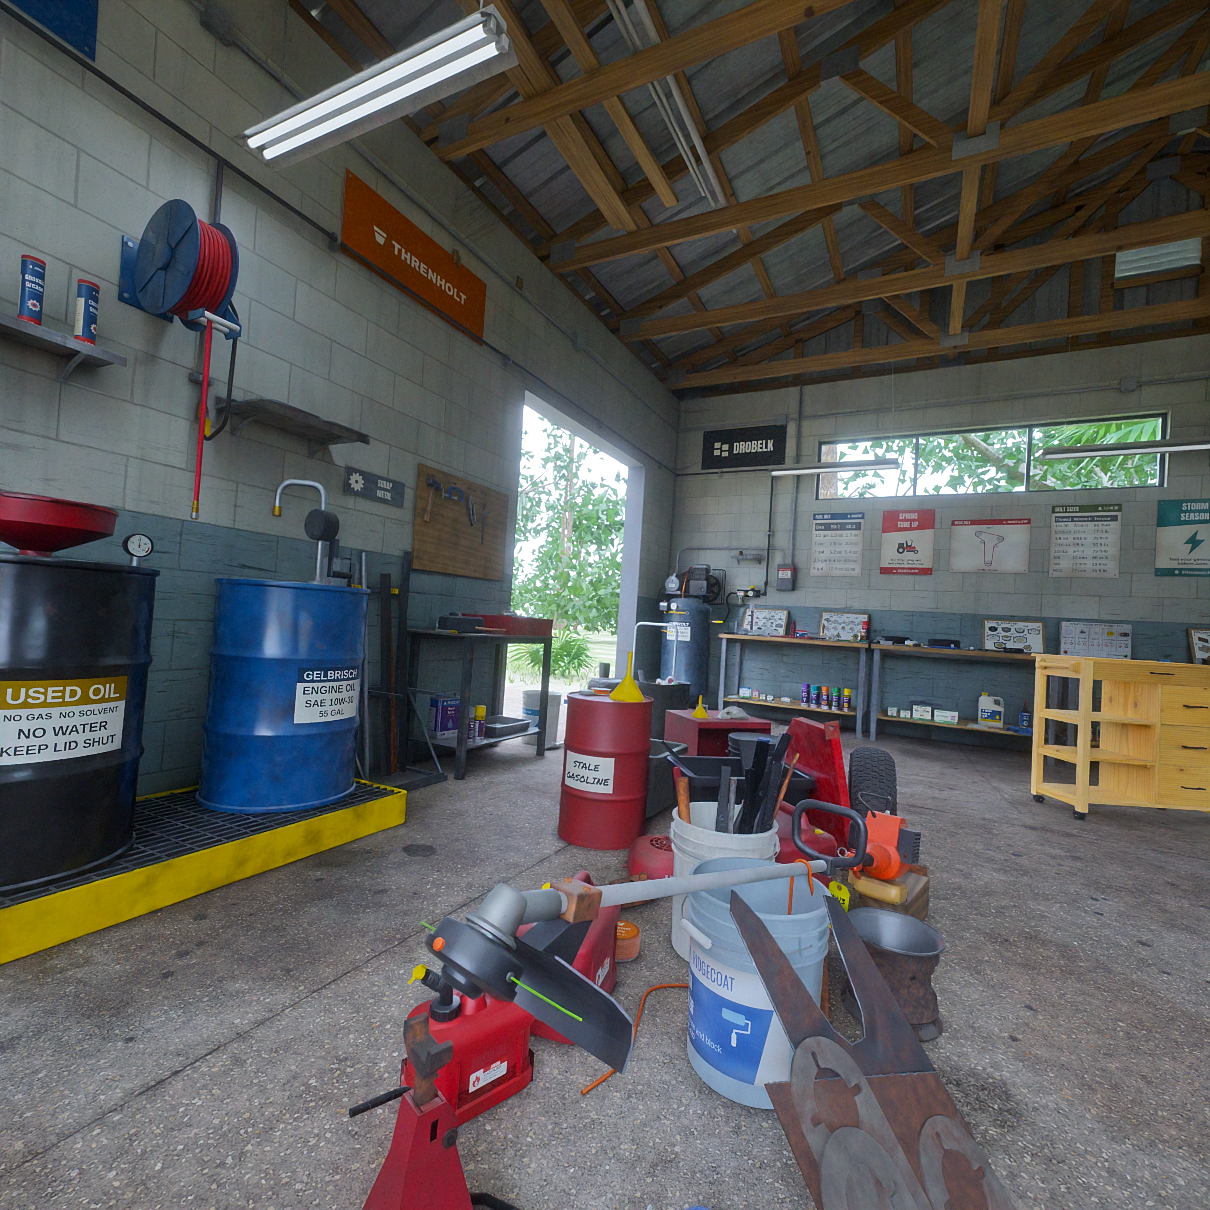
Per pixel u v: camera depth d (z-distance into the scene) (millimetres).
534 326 4566
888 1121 973
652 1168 1041
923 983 1451
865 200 4851
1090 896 2331
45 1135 1045
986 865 2575
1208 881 2589
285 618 2283
